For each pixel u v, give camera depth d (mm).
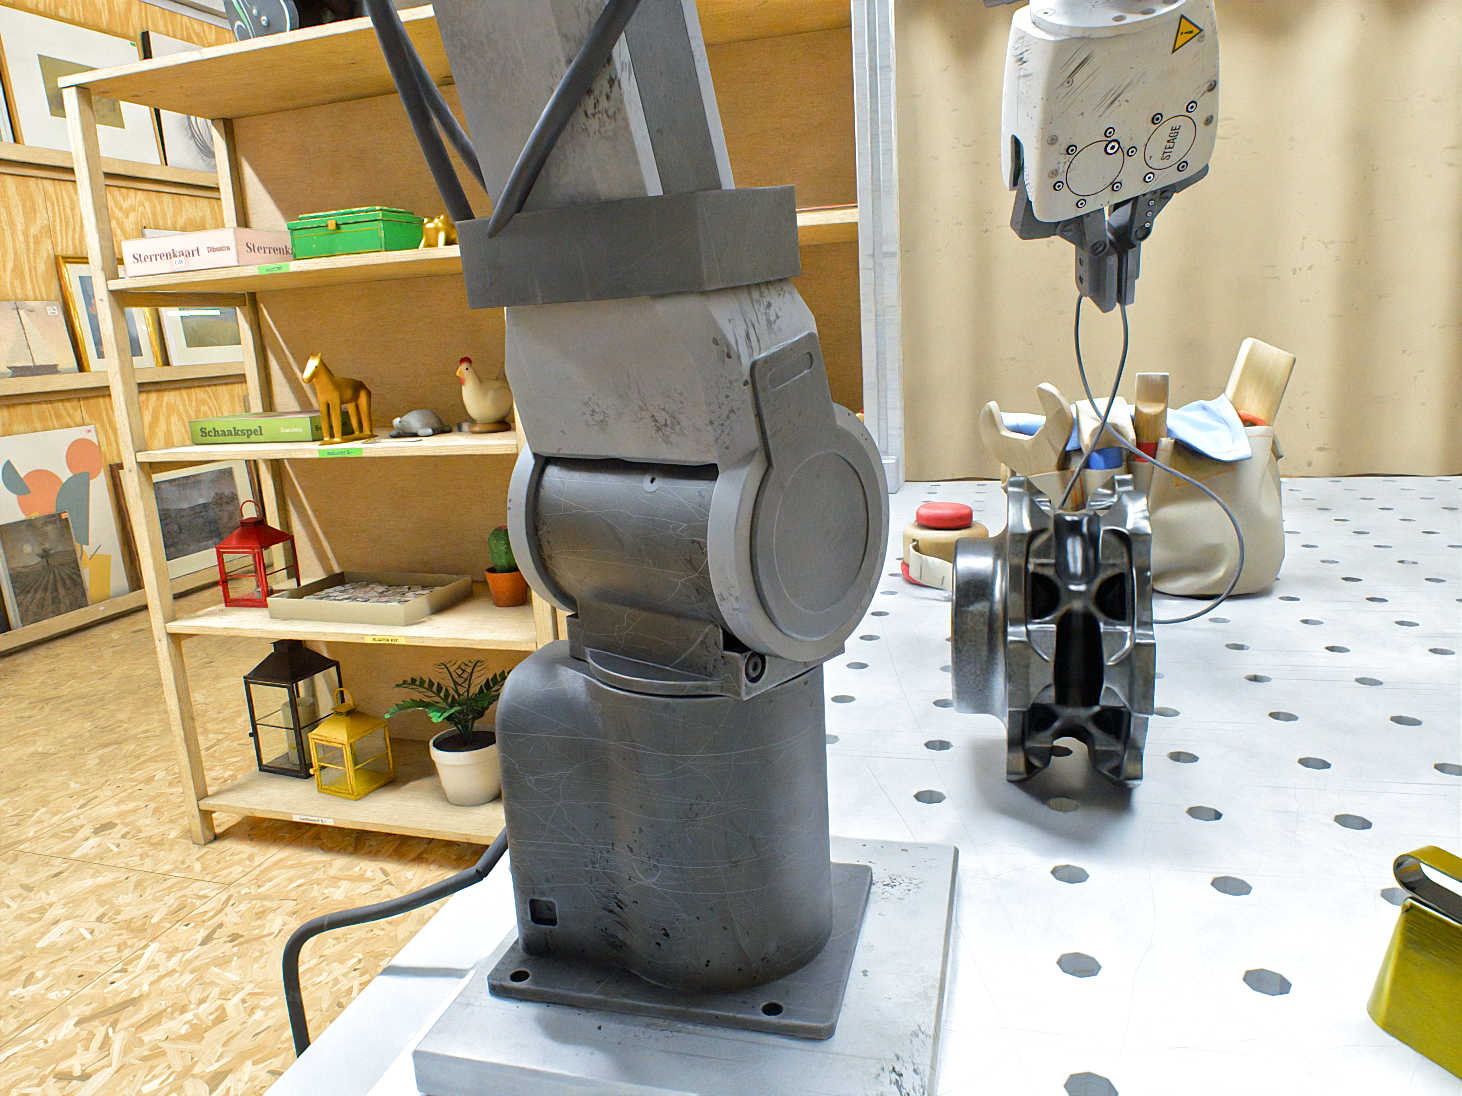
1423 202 988
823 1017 251
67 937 1770
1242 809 376
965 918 319
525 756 269
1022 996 280
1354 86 977
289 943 321
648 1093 235
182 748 2044
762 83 1795
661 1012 259
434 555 2215
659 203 207
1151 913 315
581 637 277
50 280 3724
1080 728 403
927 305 1129
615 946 275
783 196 224
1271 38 1001
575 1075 241
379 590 2059
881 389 1121
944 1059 258
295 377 2222
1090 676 373
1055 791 400
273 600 1973
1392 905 310
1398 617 585
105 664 3386
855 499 251
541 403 254
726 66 1807
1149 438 639
